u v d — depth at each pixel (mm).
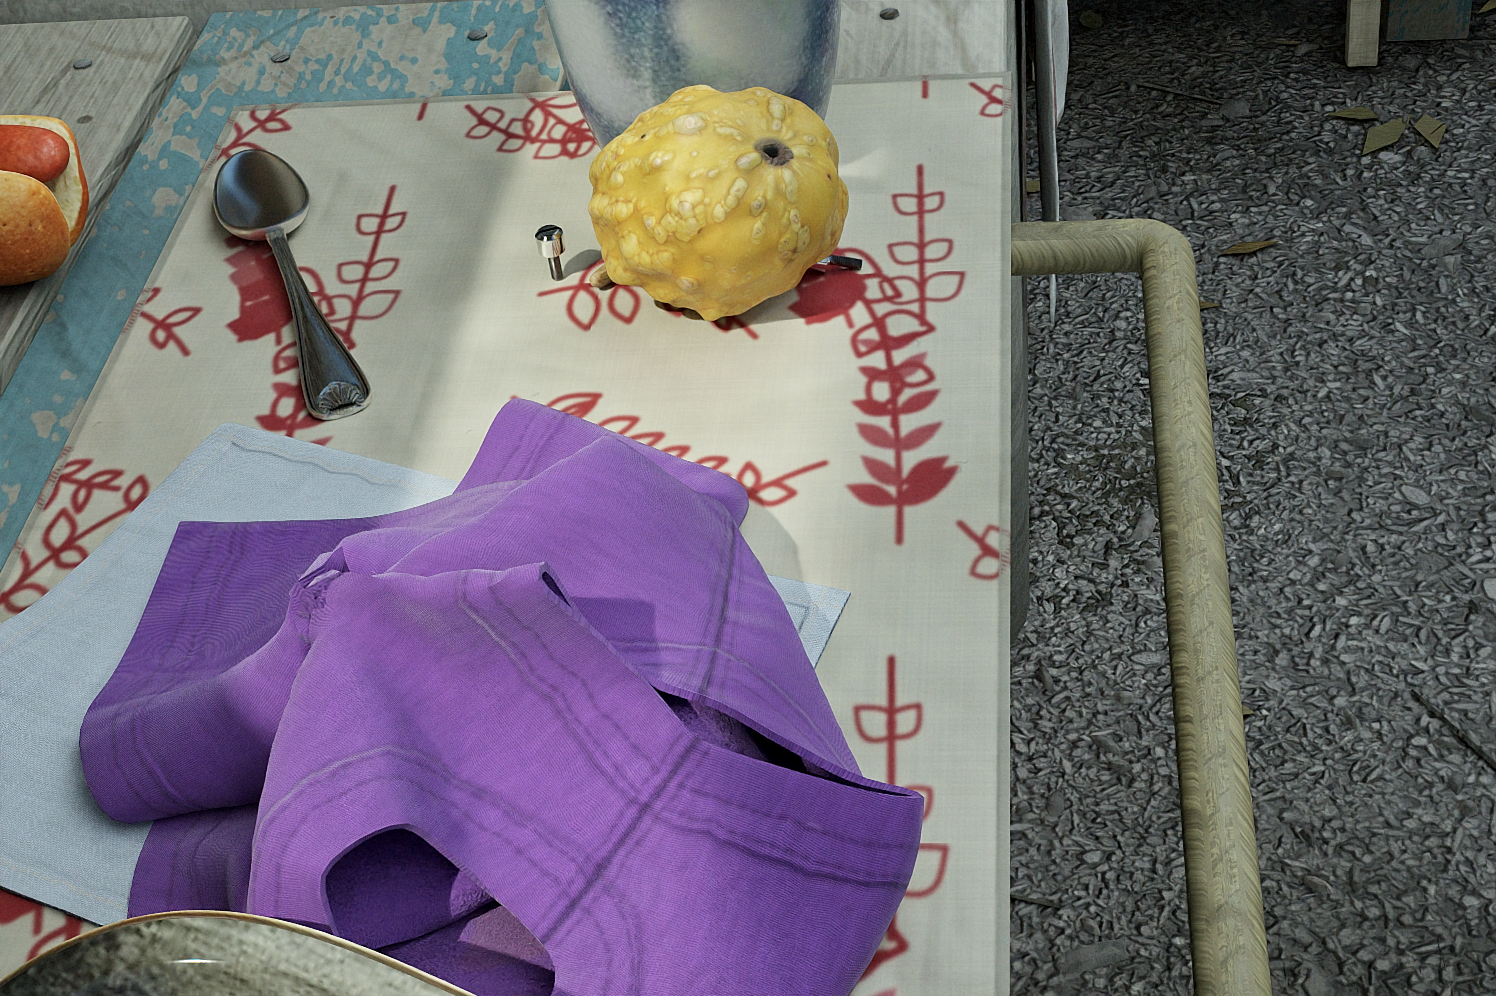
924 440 582
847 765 477
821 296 635
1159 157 2052
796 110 606
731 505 552
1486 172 1980
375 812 440
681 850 451
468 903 465
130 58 789
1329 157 2024
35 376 646
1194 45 2197
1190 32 2217
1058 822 1465
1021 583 1010
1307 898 1397
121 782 497
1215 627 634
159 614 552
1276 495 1685
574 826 460
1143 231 785
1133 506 1692
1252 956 548
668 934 441
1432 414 1738
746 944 438
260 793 491
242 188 705
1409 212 1946
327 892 455
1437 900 1386
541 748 465
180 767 491
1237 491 1693
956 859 475
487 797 464
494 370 624
